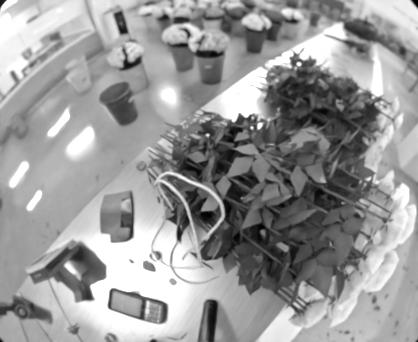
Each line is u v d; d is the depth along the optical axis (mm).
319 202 368
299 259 264
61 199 1453
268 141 359
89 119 1997
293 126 629
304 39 3173
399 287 826
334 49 1089
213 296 381
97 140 1793
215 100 712
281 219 278
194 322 348
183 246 447
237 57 2529
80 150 1744
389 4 4934
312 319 248
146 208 501
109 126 1886
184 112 1899
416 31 4702
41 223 1324
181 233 409
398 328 600
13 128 1770
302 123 615
